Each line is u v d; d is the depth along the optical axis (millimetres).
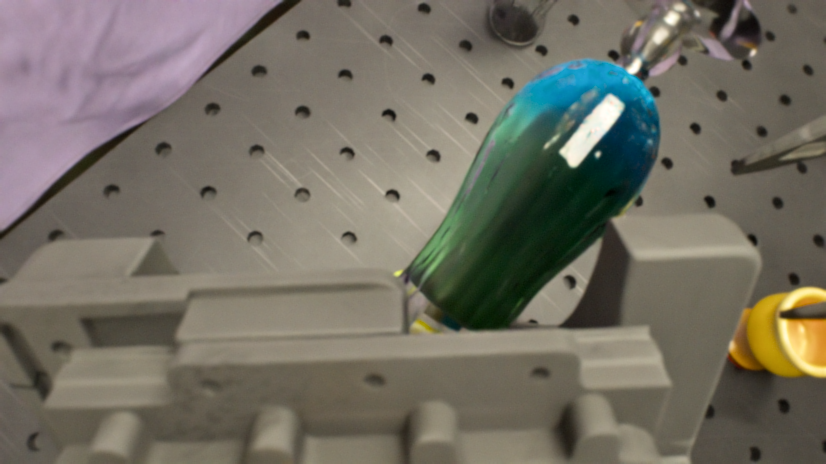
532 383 70
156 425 74
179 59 431
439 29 521
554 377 70
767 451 467
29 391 87
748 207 525
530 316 465
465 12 531
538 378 71
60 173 432
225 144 462
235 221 447
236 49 623
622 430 75
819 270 520
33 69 337
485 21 532
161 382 74
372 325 73
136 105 433
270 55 488
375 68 501
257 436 69
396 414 73
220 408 72
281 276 80
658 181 517
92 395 73
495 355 67
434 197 478
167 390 73
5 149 366
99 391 73
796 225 529
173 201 443
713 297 87
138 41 379
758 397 478
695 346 93
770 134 551
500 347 68
